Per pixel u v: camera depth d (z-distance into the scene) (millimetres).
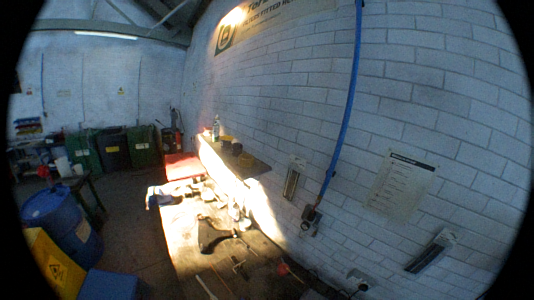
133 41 1695
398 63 282
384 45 299
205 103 1525
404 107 297
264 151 806
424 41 195
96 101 1472
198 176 1522
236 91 974
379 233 358
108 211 982
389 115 339
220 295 382
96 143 1410
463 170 153
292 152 659
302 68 562
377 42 314
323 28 447
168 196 904
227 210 1057
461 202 144
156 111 2820
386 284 279
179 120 3447
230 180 1193
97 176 1391
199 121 1768
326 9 408
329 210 529
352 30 365
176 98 3169
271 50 681
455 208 158
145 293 422
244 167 706
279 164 729
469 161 138
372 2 269
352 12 339
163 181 2177
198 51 1845
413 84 262
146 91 2439
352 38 375
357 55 342
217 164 1384
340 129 434
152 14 1656
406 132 301
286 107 657
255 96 818
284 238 757
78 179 561
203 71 1583
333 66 458
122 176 1777
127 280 366
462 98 145
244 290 438
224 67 1107
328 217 532
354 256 423
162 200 862
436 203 214
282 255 704
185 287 362
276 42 647
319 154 555
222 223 899
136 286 377
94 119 1521
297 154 638
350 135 451
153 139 2452
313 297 358
